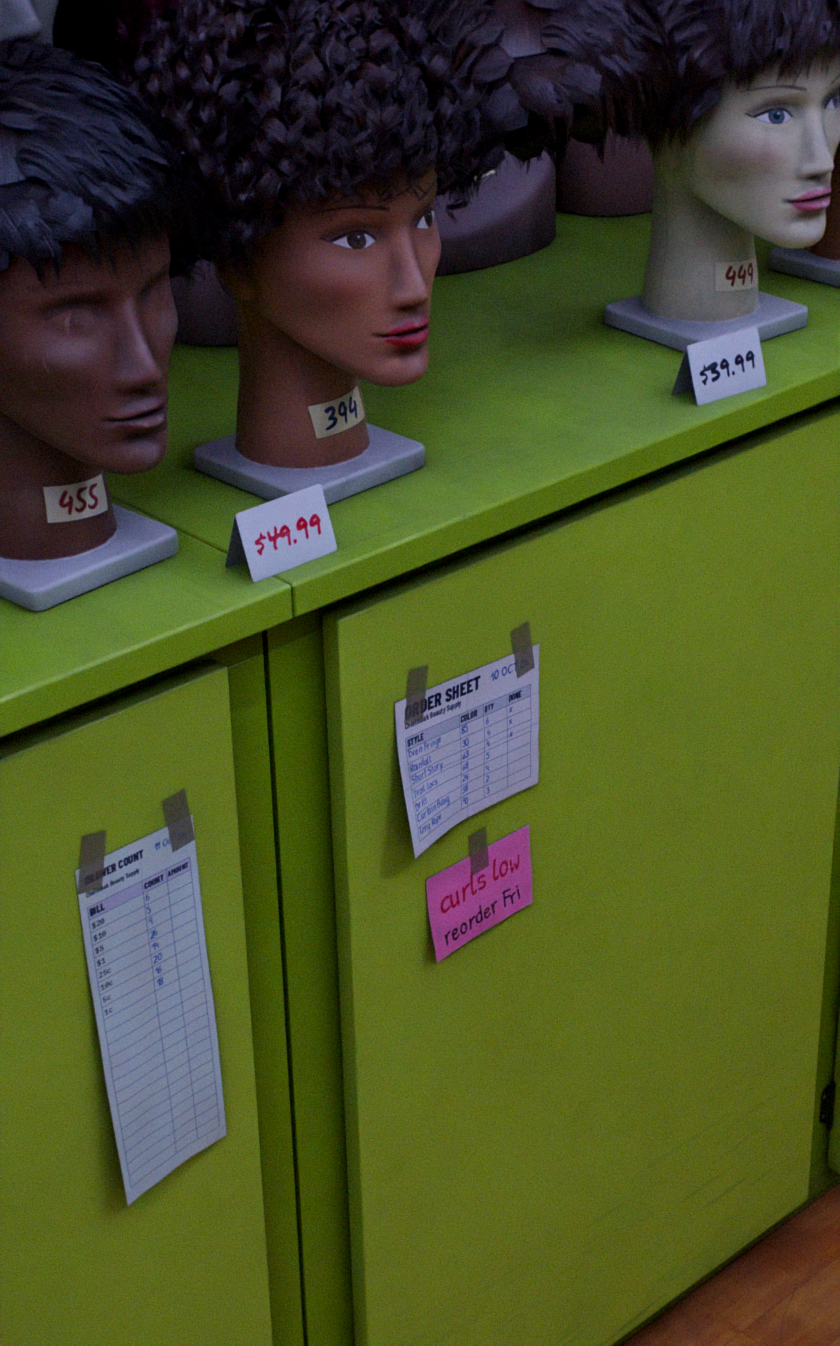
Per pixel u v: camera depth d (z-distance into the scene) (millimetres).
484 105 1497
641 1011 1845
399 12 1388
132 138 1255
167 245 1300
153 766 1373
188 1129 1501
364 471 1505
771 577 1760
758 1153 2060
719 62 1604
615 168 2043
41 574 1367
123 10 1640
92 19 1615
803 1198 2150
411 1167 1699
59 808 1332
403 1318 1759
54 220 1222
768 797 1867
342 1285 1723
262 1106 1586
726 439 1639
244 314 1475
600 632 1634
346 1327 1745
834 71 1635
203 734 1393
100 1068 1432
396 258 1399
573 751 1661
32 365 1270
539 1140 1806
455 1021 1675
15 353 1269
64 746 1318
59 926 1365
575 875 1717
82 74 1263
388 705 1502
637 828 1752
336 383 1498
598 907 1752
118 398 1288
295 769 1490
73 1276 1481
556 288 1888
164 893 1416
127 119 1242
